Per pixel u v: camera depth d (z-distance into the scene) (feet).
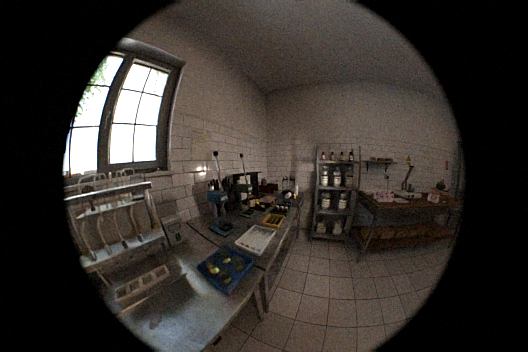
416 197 1.763
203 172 2.789
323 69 3.190
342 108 4.090
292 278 2.948
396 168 3.060
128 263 0.468
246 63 3.217
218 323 0.365
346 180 4.093
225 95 3.116
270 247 1.541
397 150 2.873
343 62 2.303
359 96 3.379
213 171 3.127
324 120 4.743
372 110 3.217
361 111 3.584
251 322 1.350
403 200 2.029
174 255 1.055
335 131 4.587
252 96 4.739
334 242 4.529
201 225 2.138
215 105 2.828
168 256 0.972
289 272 3.258
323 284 2.391
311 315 1.387
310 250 4.353
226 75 2.888
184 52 1.165
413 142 2.104
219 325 0.347
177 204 2.063
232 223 2.338
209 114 2.700
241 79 3.723
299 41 1.859
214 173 3.168
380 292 1.047
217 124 3.062
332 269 2.933
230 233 1.907
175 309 0.346
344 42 1.246
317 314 1.367
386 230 2.708
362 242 3.086
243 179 3.795
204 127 2.636
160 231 0.854
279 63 3.270
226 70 2.805
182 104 1.843
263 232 1.946
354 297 1.435
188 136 2.226
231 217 2.648
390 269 1.563
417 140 1.884
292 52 2.508
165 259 0.915
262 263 1.207
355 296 1.450
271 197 4.229
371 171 3.934
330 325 0.890
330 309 1.391
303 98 4.981
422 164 1.883
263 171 6.345
